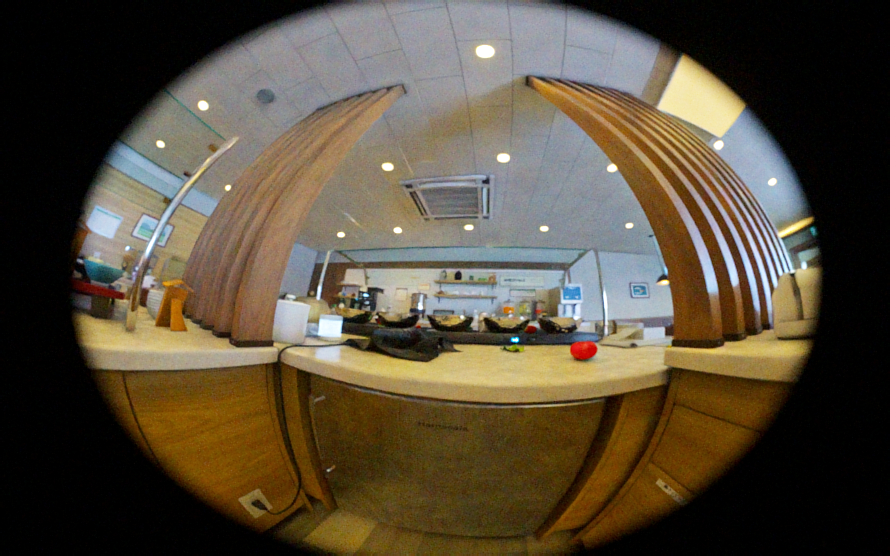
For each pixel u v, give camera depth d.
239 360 0.229
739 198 0.171
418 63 0.512
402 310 3.511
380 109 0.595
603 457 0.177
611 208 1.896
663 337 0.578
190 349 0.147
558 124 0.936
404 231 3.135
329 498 0.200
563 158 1.301
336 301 3.793
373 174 1.720
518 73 0.546
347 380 0.290
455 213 2.494
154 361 0.079
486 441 0.252
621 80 0.351
